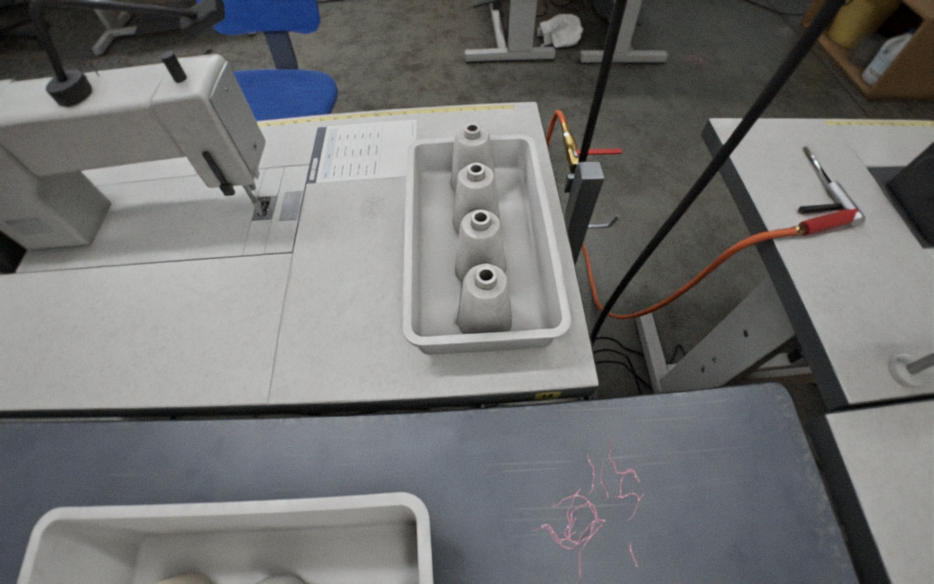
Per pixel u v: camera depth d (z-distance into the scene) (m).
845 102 1.988
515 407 0.516
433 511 0.458
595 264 1.502
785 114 1.930
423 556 0.325
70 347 0.540
